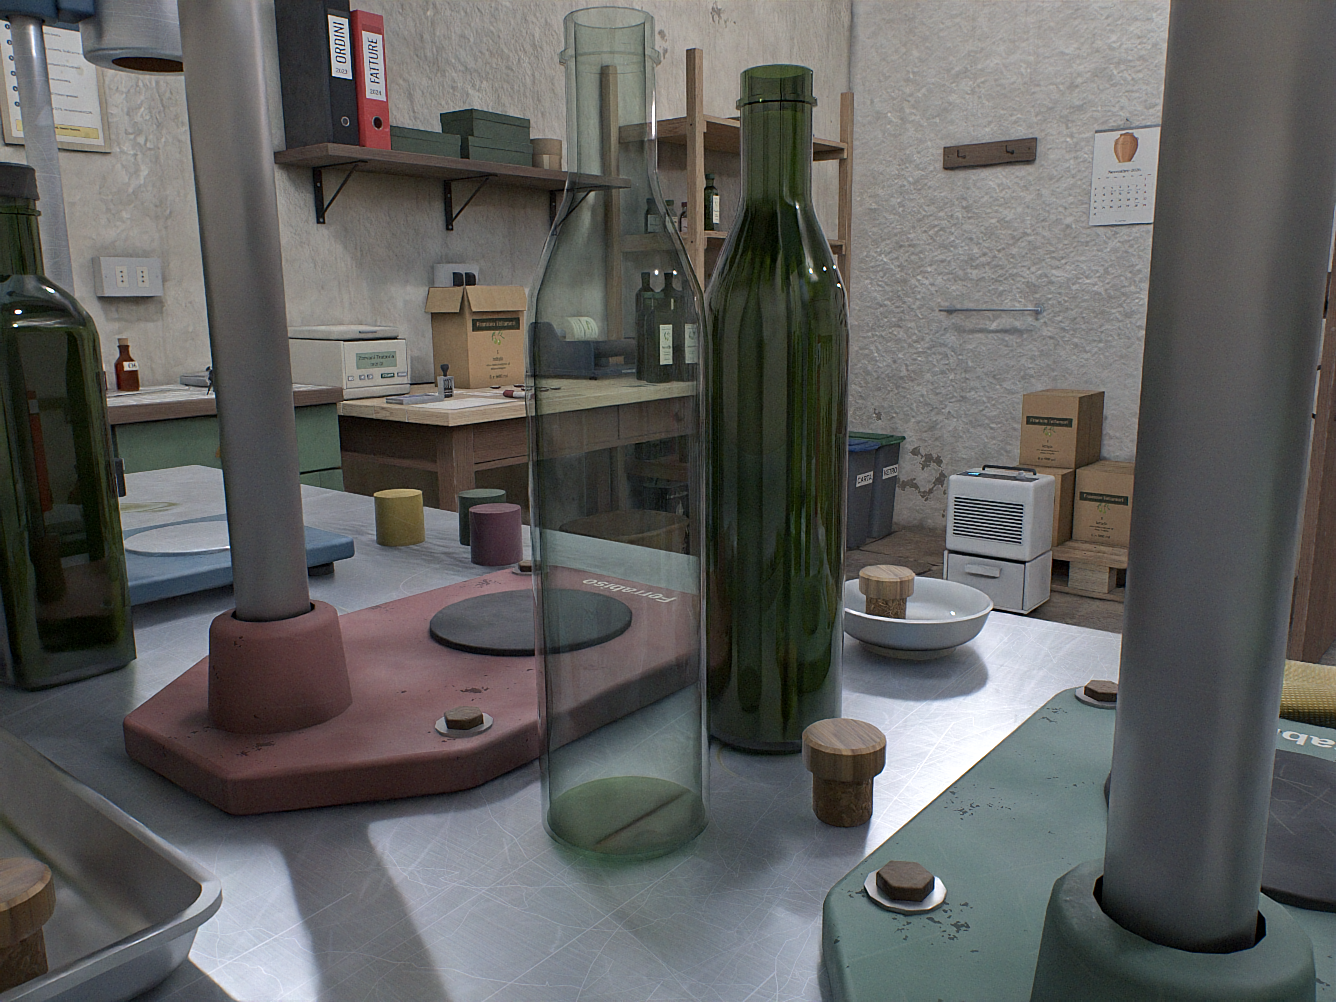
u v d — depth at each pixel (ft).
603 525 11.289
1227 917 0.686
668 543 10.661
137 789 1.377
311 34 8.150
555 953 1.022
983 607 1.884
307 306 9.011
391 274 9.640
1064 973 0.726
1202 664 0.657
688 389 9.590
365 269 9.418
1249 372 0.617
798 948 1.025
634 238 11.684
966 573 11.734
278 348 1.378
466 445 7.810
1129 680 0.700
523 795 1.347
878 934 0.948
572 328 10.624
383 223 9.510
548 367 10.472
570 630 1.782
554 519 11.676
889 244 15.497
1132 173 13.229
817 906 1.095
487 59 10.219
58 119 7.319
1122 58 13.118
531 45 10.635
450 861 1.191
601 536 10.220
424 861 1.192
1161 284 0.649
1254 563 0.639
